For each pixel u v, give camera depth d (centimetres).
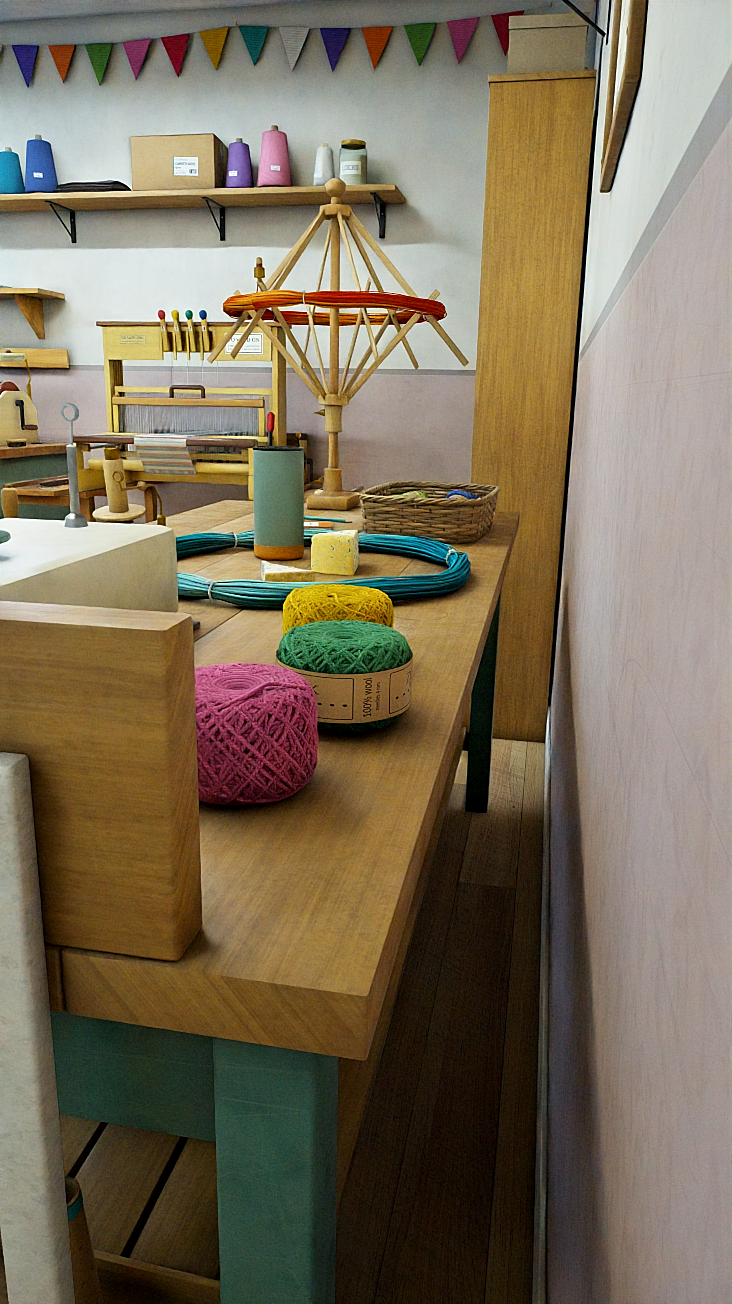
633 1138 41.0
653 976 38.6
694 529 36.4
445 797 187.1
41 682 39.5
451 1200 119.6
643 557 54.0
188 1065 49.3
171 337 360.6
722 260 34.4
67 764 40.3
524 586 270.1
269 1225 48.9
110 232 390.5
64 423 417.2
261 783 56.6
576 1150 70.9
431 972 167.4
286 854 52.4
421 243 366.6
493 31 342.3
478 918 185.1
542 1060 128.4
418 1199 119.7
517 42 239.0
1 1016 42.3
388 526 169.7
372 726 70.2
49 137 385.4
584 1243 59.5
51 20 373.0
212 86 367.2
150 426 409.3
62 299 402.4
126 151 380.5
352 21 351.0
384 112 357.0
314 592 88.1
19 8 363.4
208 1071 49.1
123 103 375.8
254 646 96.3
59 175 388.6
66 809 41.0
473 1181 122.6
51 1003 43.8
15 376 416.1
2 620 39.2
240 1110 47.2
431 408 382.6
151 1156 97.4
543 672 275.7
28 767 40.2
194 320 393.0
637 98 88.4
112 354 355.2
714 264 36.2
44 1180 44.5
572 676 141.1
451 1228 115.6
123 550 89.2
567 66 238.4
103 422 413.3
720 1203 24.3
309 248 375.8
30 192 375.0
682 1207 29.2
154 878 41.0
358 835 54.9
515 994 161.6
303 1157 47.2
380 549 156.5
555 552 265.7
